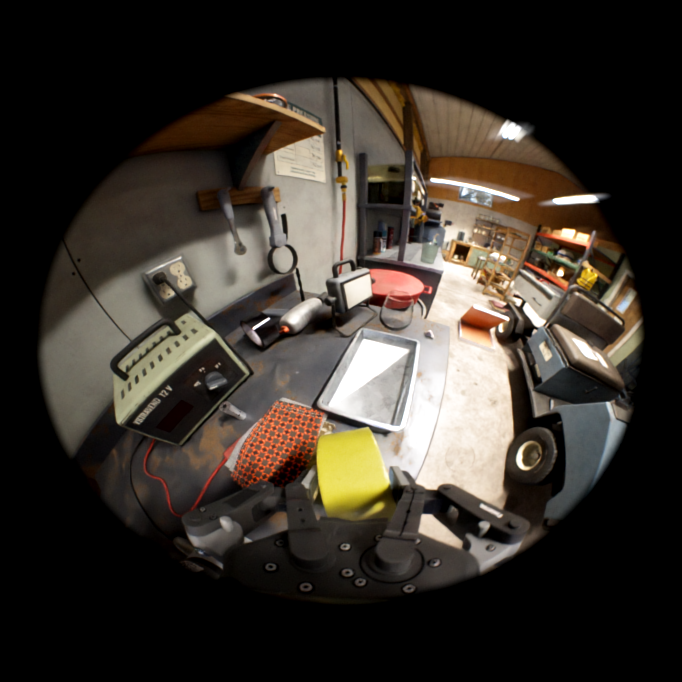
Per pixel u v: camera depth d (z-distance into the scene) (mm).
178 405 179
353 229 872
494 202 2487
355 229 895
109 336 152
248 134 108
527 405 903
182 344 200
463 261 4221
